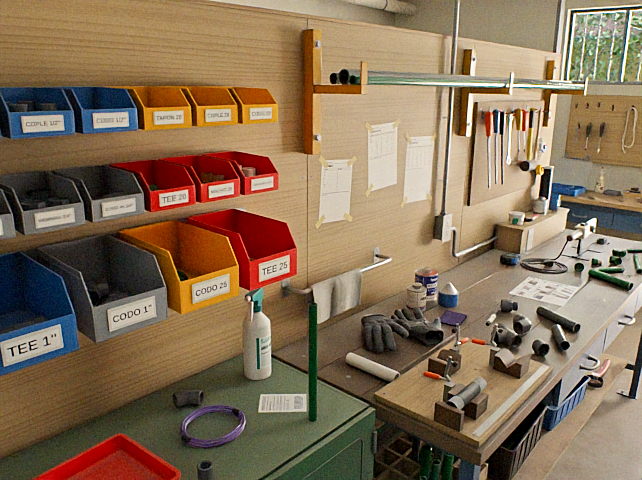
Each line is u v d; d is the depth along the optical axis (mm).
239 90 1320
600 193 4393
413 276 2209
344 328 1815
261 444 1157
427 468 1761
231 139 1389
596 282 2262
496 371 1507
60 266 986
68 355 1171
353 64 1684
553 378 1508
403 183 2022
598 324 1854
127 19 1124
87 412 1231
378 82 1485
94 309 929
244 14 1342
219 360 1506
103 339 954
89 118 928
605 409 2880
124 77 1144
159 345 1346
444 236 2240
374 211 1918
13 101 975
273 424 1227
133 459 1093
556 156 4680
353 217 1835
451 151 2244
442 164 2210
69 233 1122
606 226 4108
